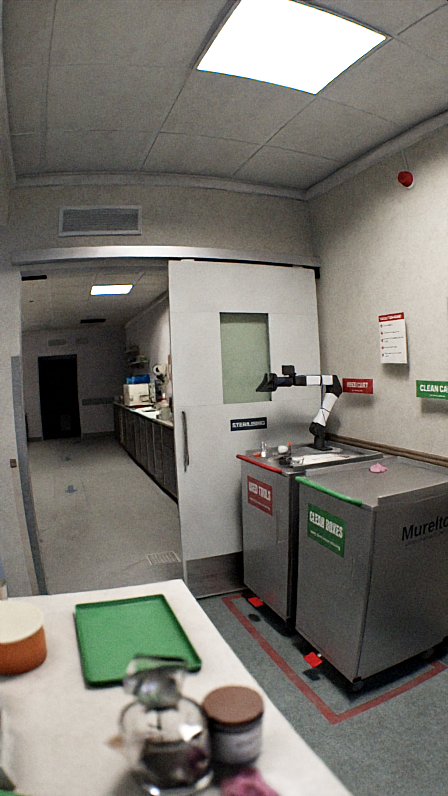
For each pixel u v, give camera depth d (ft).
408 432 7.202
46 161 6.844
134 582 9.955
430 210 5.894
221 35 3.632
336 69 4.256
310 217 9.308
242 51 3.997
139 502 16.775
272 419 9.203
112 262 8.083
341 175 7.747
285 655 6.799
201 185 8.352
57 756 1.582
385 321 7.254
